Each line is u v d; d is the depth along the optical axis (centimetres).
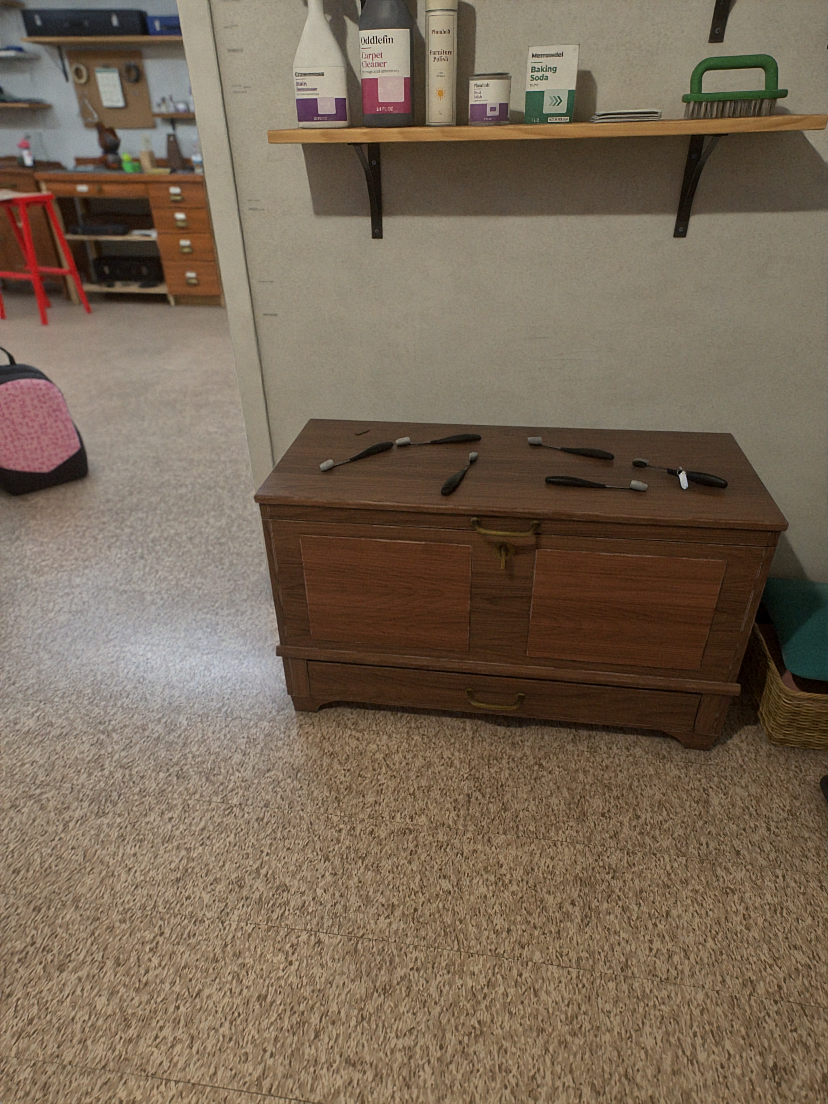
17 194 469.3
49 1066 104.5
